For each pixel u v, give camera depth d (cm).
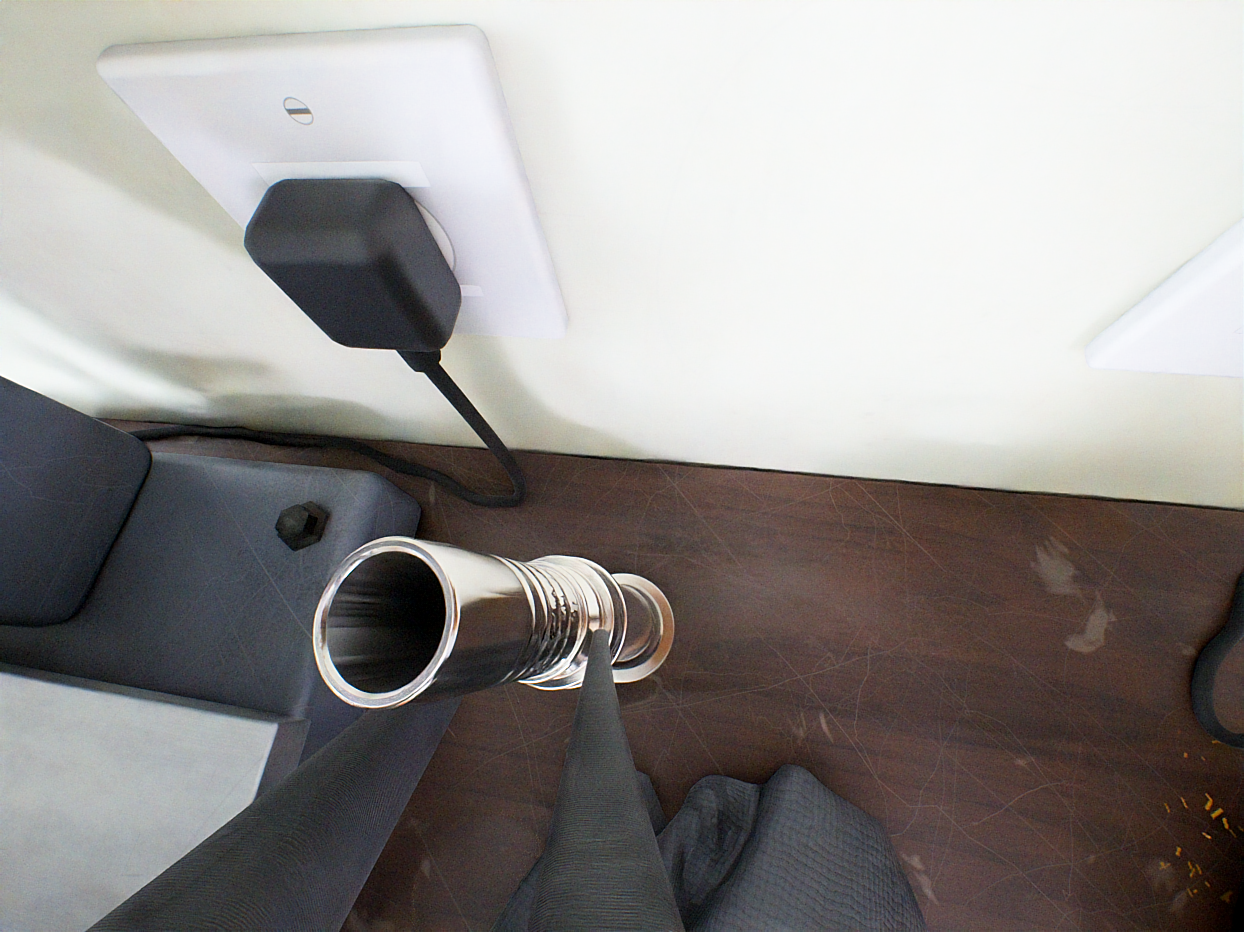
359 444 27.4
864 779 20.0
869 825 17.0
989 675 21.1
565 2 8.5
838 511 24.3
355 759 7.6
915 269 12.8
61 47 10.1
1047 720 20.2
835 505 24.4
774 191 11.3
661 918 5.2
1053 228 11.2
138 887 12.0
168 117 10.4
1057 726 20.1
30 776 13.3
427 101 9.5
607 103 10.0
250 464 22.4
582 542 24.8
